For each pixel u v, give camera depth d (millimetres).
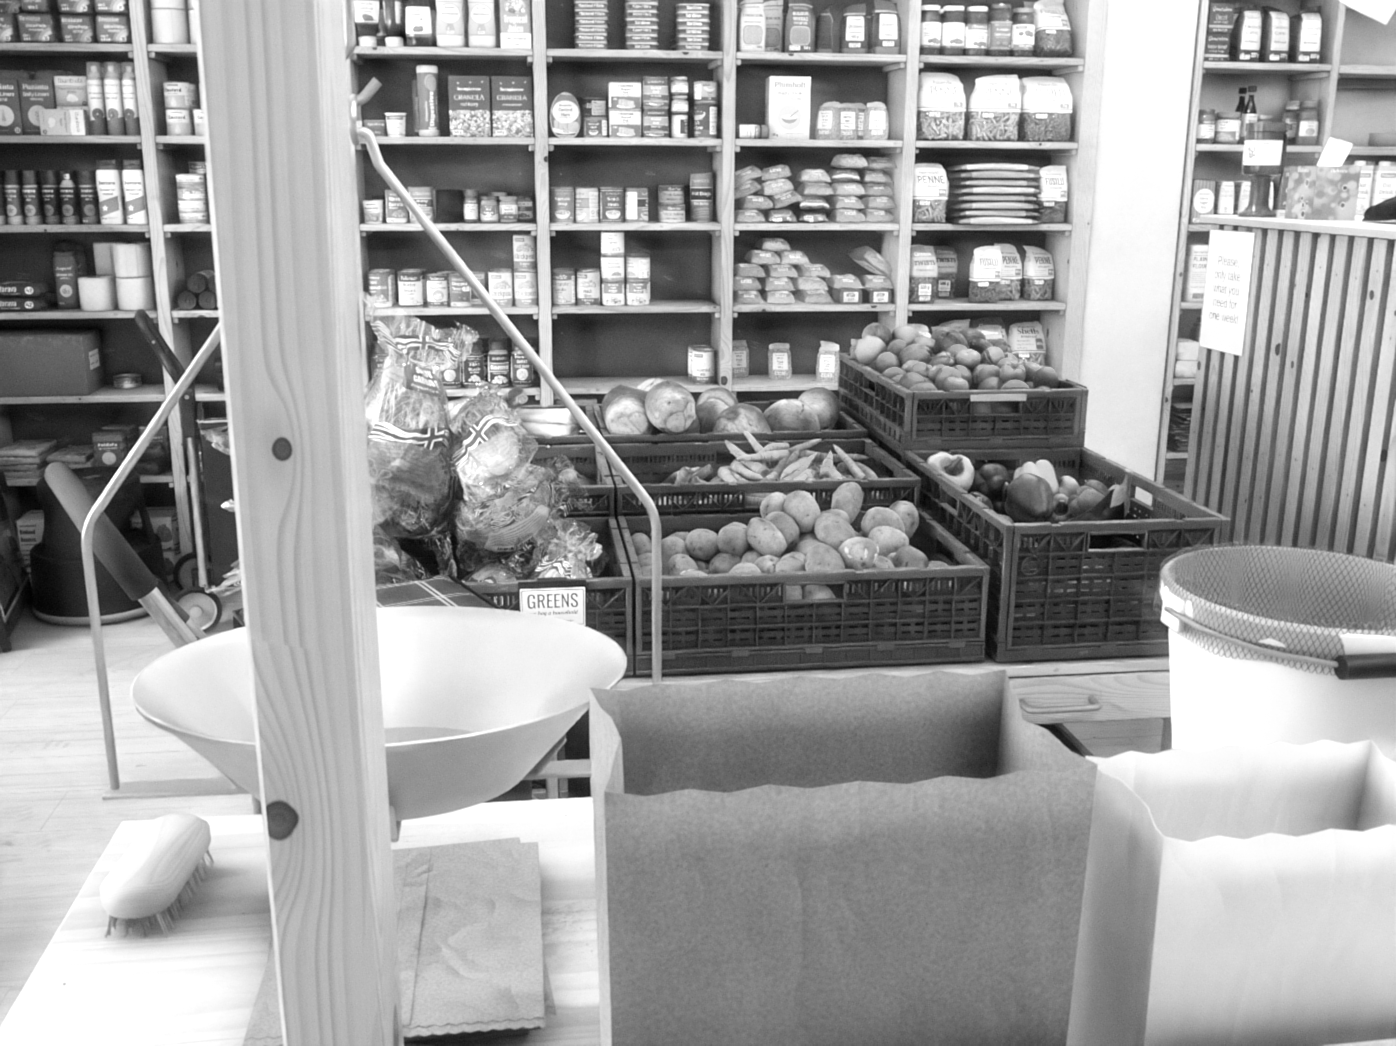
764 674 2219
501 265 4339
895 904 611
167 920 931
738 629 2206
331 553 520
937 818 601
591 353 4451
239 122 475
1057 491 2653
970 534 2410
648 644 2193
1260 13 4255
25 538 4204
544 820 1095
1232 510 3309
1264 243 3140
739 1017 617
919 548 2576
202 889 986
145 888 911
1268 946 645
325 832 549
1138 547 2471
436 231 766
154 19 3830
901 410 2796
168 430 4257
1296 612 1139
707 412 3086
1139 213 4351
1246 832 739
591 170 4299
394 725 914
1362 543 2786
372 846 556
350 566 523
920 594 2233
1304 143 4377
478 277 4201
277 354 498
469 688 921
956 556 2355
